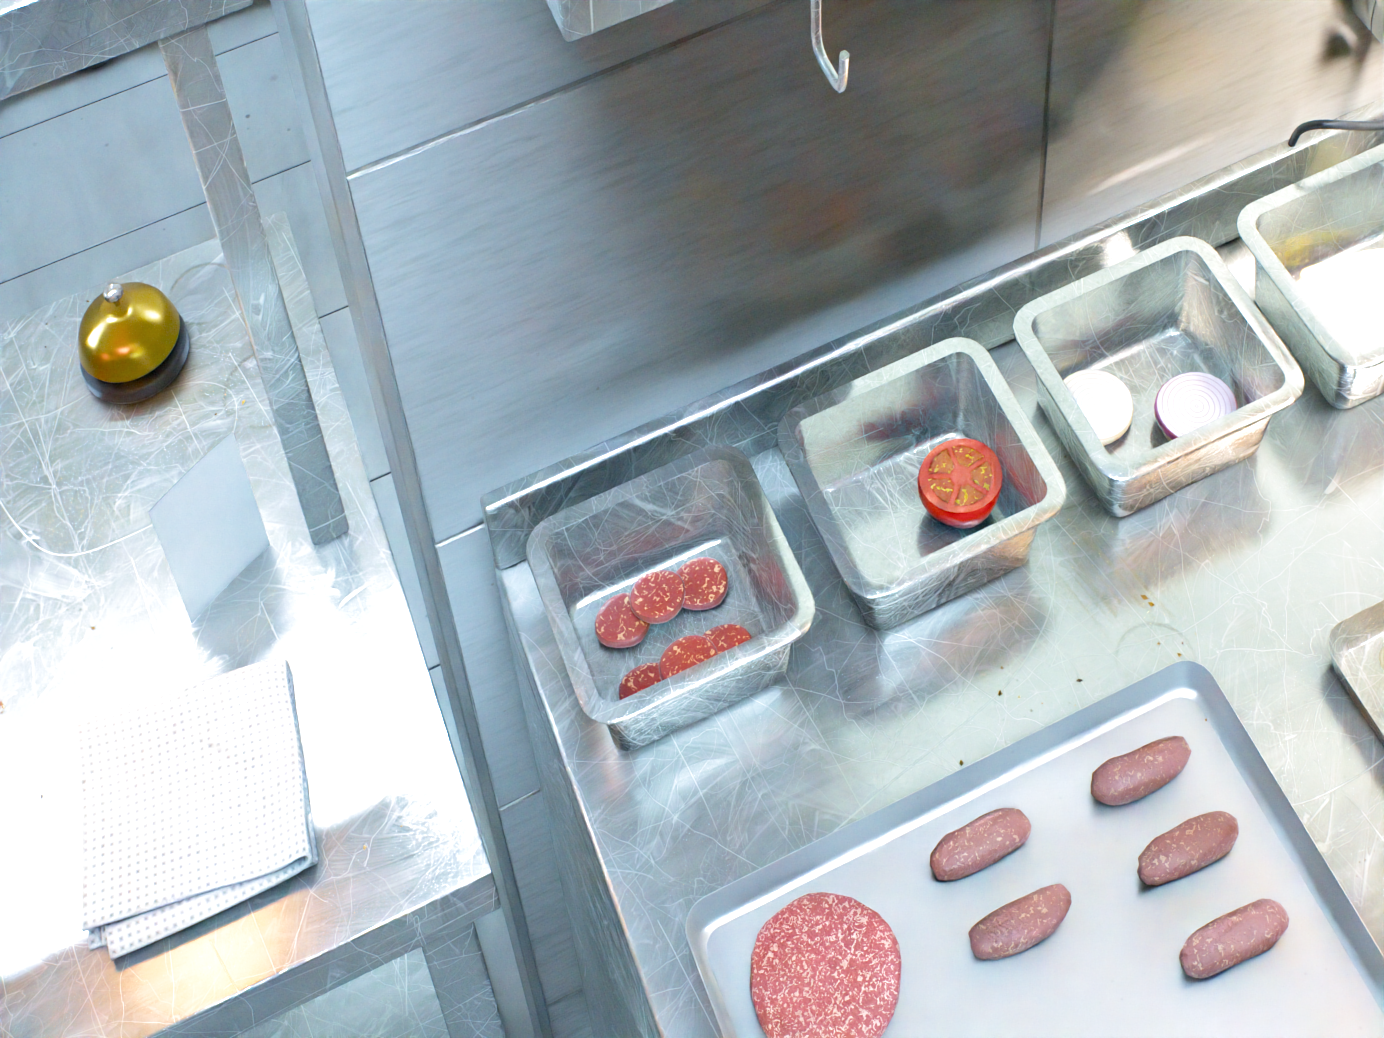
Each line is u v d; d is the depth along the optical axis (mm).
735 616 1345
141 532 1410
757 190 1298
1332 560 1330
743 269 1338
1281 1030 1141
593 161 1222
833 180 1322
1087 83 1368
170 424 1469
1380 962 1144
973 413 1395
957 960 1184
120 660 1346
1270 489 1369
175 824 1252
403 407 1284
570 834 1415
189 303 1542
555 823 1538
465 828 1245
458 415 1310
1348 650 1286
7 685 1342
